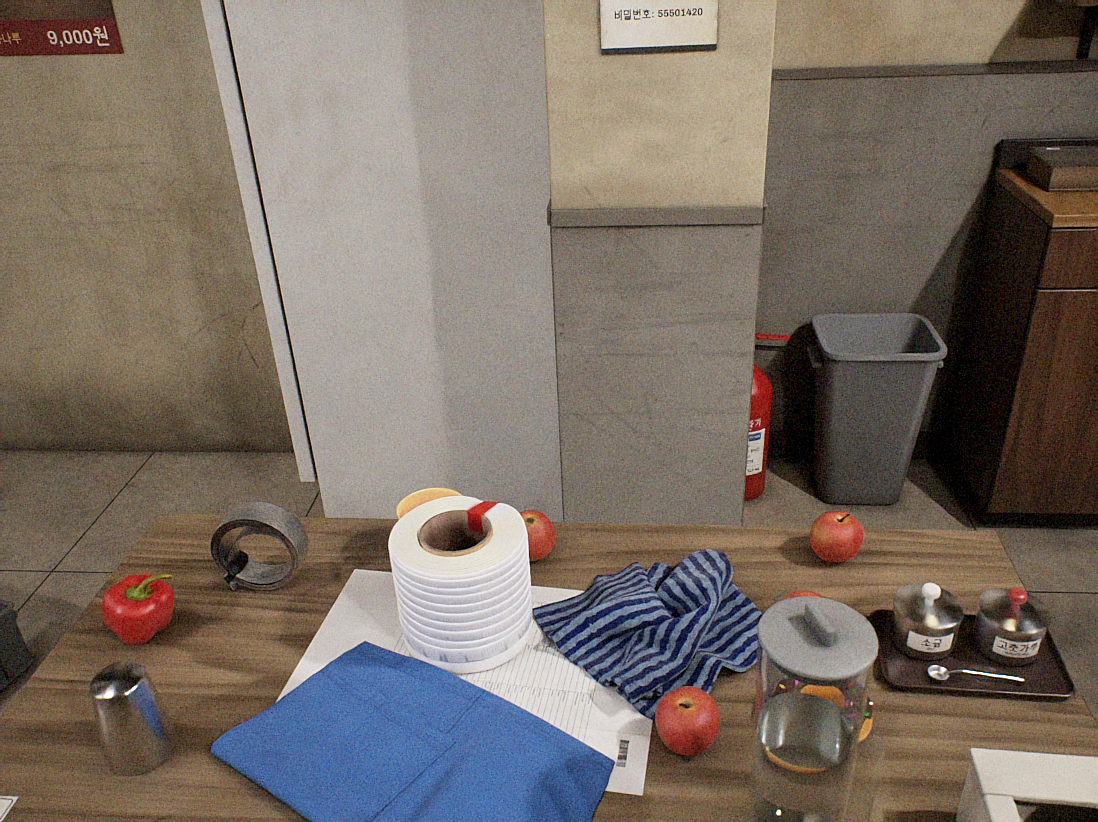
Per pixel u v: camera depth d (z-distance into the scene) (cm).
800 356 262.8
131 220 259.5
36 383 288.6
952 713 100.4
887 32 220.4
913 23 219.0
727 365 144.8
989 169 233.6
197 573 126.7
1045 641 108.3
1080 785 81.3
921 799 91.2
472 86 172.2
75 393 289.2
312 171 182.6
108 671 96.5
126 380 285.4
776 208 242.8
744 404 147.9
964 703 101.5
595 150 130.5
